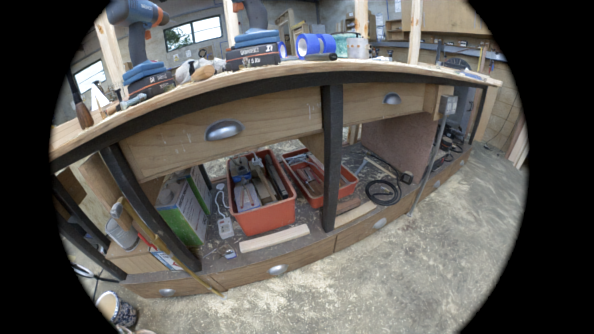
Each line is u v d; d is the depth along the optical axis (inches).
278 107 16.44
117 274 17.23
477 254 21.94
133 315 17.42
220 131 14.69
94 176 8.91
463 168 47.61
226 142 16.34
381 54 123.97
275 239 26.93
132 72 9.22
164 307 22.25
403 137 34.75
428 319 16.35
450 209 35.03
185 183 25.88
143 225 13.16
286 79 13.72
